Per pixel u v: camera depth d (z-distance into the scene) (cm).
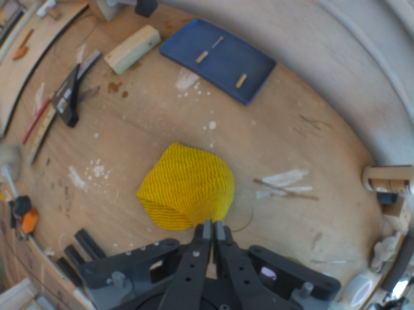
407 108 13.0
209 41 24.9
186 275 5.2
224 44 25.2
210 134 24.5
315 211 25.8
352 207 26.9
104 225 21.8
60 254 19.8
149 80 23.9
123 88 23.3
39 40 18.5
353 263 26.7
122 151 22.9
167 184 20.9
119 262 5.4
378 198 27.6
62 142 21.5
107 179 22.4
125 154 22.9
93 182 22.0
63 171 21.3
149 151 23.4
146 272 6.1
